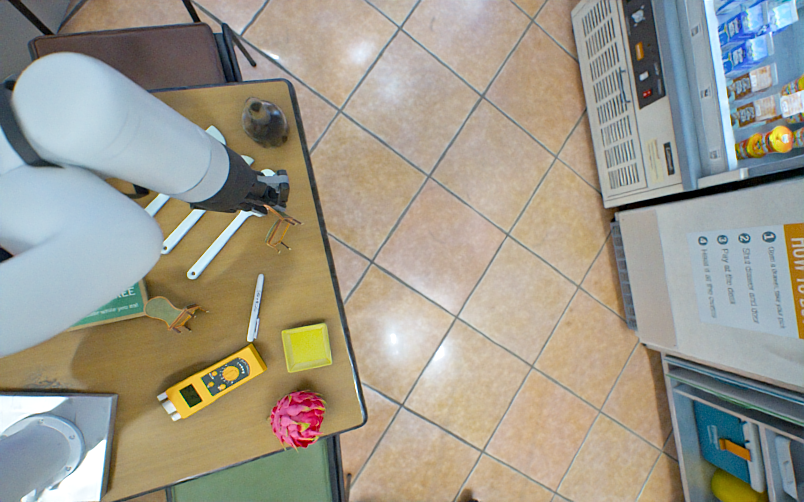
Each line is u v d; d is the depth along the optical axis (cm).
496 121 155.1
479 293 154.6
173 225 64.3
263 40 133.2
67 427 58.7
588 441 168.5
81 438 59.6
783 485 129.1
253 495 91.5
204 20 128.6
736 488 158.3
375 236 143.9
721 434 155.3
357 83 141.4
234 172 36.5
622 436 172.8
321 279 70.3
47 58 22.8
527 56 158.0
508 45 155.9
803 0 116.6
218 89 65.6
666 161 127.3
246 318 67.3
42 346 60.1
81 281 22.4
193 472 65.7
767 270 103.3
